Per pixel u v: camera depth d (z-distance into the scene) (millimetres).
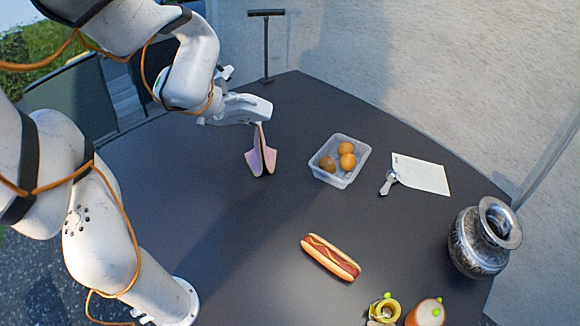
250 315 395
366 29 907
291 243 523
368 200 622
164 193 604
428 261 481
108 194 231
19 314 594
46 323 642
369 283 451
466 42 596
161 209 564
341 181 670
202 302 403
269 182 656
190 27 304
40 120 137
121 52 203
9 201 79
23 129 96
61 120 167
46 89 1202
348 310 408
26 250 925
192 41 323
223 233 531
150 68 1983
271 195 623
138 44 207
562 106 382
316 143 791
